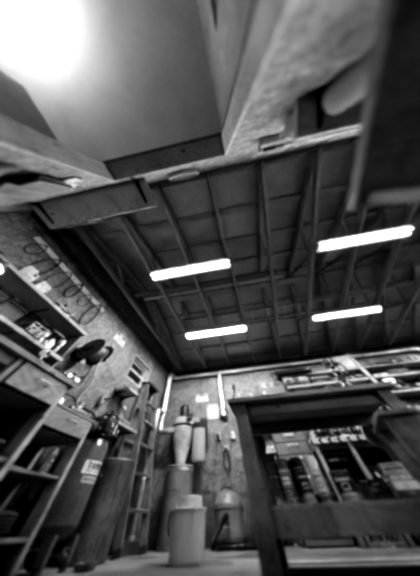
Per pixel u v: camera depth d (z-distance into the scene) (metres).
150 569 1.102
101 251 2.965
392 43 0.391
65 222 1.815
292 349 4.383
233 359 4.515
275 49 0.484
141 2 1.133
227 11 0.695
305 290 3.979
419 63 0.409
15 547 0.999
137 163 1.429
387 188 0.562
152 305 4.240
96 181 1.404
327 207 2.644
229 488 2.496
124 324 3.211
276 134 1.175
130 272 3.344
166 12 1.157
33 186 1.017
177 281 3.795
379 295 3.166
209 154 1.407
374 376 3.279
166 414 3.596
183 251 2.557
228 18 0.704
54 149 0.908
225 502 2.129
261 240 2.833
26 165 0.871
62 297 2.165
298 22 0.420
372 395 1.287
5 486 1.266
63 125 1.464
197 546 1.209
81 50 1.239
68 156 1.000
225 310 4.148
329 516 0.854
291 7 0.382
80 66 1.282
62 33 1.195
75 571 1.098
